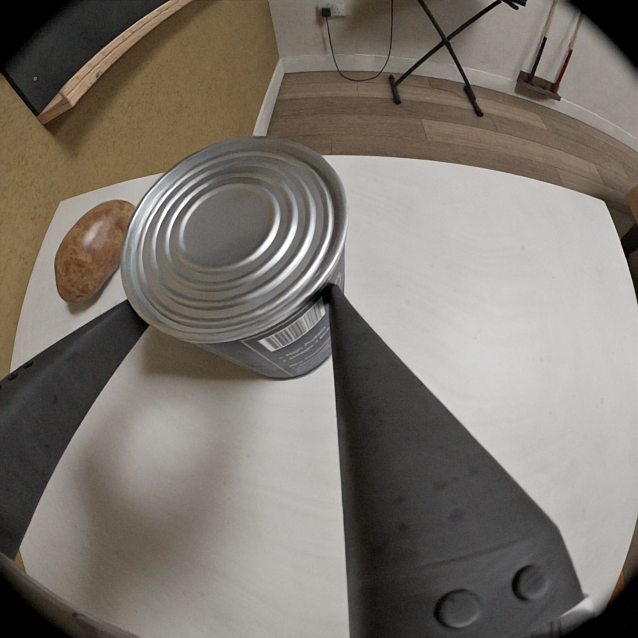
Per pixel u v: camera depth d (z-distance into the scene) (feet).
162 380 0.665
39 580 0.461
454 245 0.707
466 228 0.719
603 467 0.495
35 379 0.169
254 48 3.080
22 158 0.677
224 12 1.960
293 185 0.331
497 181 0.761
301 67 4.641
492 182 0.761
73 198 0.913
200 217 0.330
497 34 3.064
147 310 0.298
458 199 0.747
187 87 1.843
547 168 3.675
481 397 0.598
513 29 2.798
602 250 0.672
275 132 4.149
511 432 0.567
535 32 2.626
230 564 0.527
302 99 4.397
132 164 1.470
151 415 0.642
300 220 0.315
